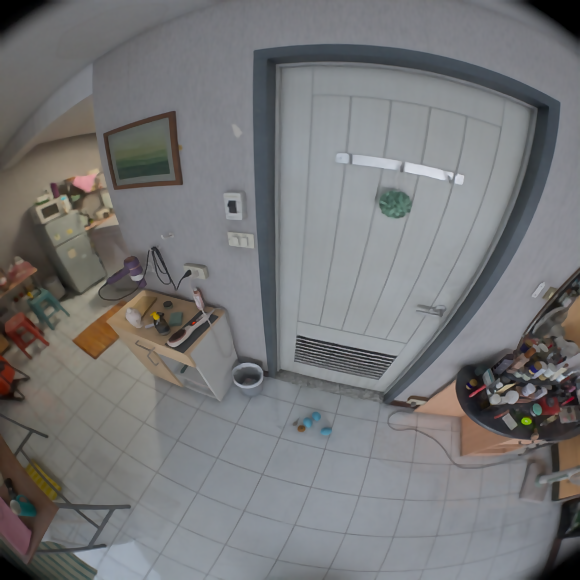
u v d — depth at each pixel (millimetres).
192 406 1444
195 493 919
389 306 1015
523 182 443
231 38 342
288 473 1081
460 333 868
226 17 267
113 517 629
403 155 583
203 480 1002
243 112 548
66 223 1970
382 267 895
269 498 935
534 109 256
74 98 536
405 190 662
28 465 653
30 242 1891
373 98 478
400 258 841
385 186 677
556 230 437
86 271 2450
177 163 718
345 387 1609
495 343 830
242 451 1197
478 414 726
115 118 621
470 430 1104
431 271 828
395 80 406
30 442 856
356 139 596
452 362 1003
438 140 505
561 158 287
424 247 774
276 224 881
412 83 395
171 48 371
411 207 642
